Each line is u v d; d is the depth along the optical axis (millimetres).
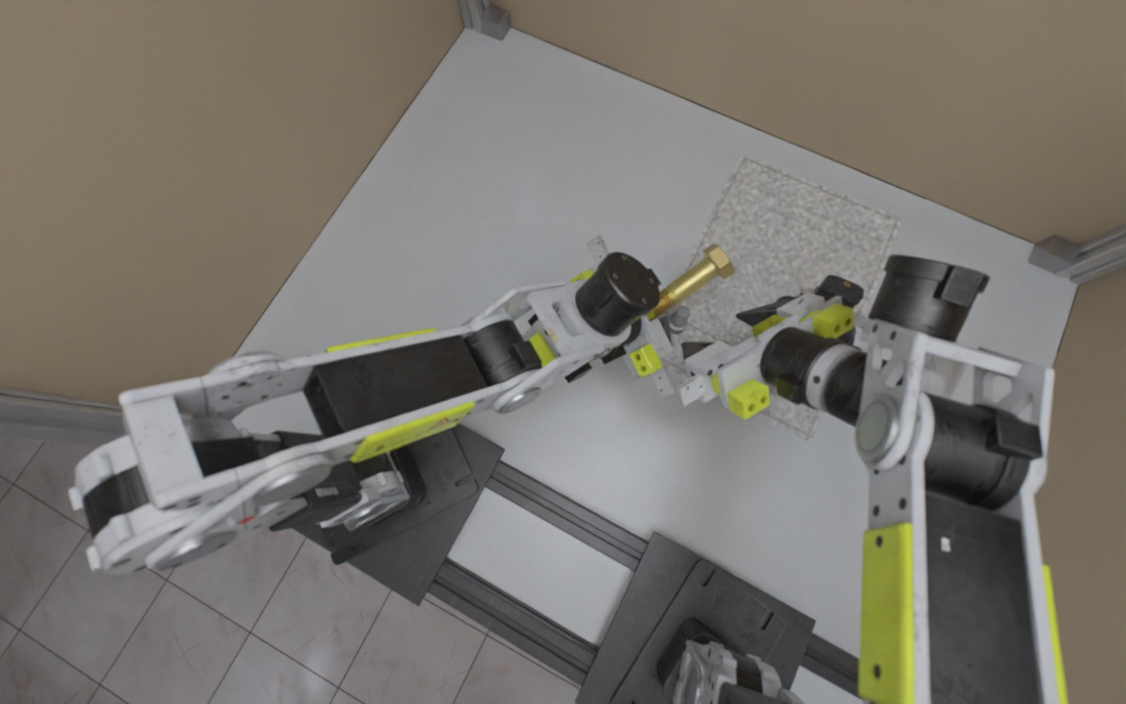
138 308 603
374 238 819
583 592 679
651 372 529
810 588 673
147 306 612
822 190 814
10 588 1460
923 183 786
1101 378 652
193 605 1435
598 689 610
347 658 1390
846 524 692
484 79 891
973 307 763
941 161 737
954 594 238
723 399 442
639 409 739
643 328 544
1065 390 697
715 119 858
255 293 759
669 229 809
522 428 736
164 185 564
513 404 412
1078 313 741
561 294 437
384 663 1385
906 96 675
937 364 333
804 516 696
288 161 702
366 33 723
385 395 333
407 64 829
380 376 338
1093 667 503
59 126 456
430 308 787
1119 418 603
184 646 1409
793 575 678
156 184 556
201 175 598
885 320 350
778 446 720
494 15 881
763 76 754
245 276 727
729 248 794
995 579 242
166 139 544
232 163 627
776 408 729
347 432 305
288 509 368
